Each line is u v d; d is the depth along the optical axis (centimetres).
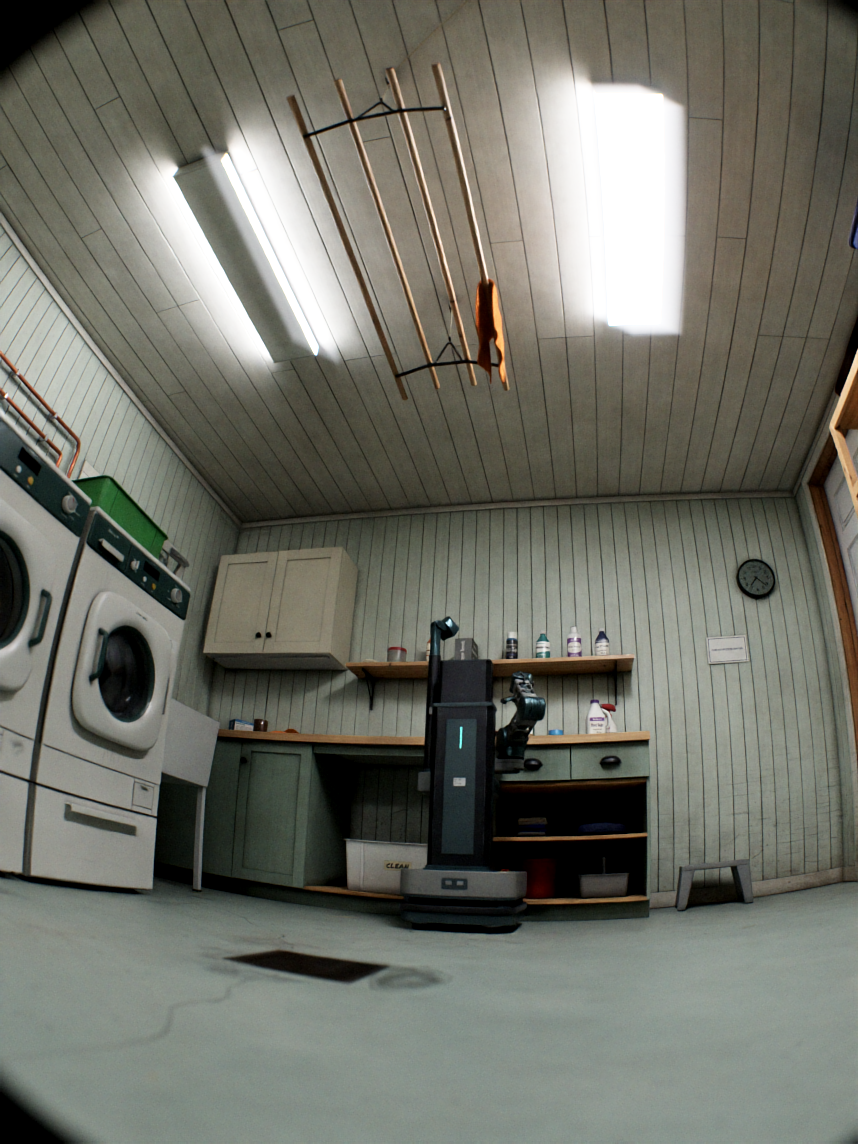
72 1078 32.0
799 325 266.5
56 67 132.9
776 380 305.0
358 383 328.7
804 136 170.8
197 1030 58.5
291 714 393.1
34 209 197.5
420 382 328.0
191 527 395.9
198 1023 61.6
